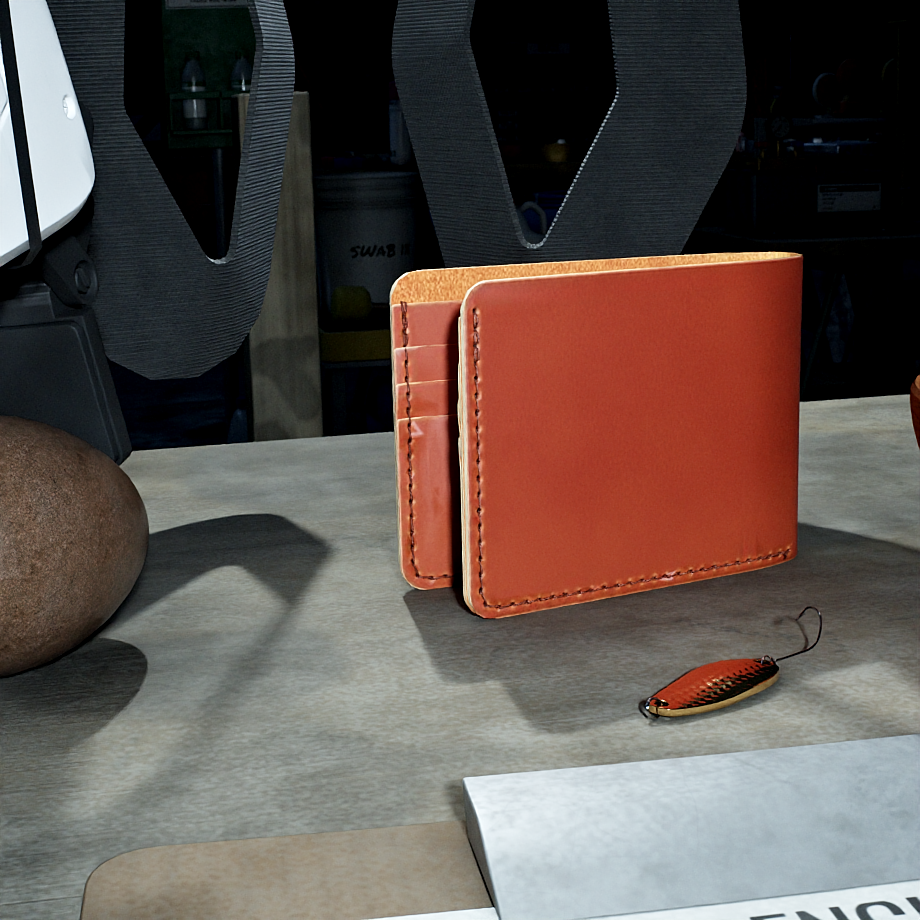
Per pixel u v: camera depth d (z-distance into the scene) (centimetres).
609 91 1181.5
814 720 32.0
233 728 32.4
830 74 804.9
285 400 197.4
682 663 35.5
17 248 32.9
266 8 49.8
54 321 37.4
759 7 1263.1
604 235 50.9
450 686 34.5
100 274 47.4
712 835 25.1
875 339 469.2
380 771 30.1
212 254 634.0
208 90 410.0
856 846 24.9
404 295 39.8
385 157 481.0
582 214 50.5
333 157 476.4
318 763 30.6
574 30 1232.5
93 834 27.7
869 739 27.9
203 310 49.3
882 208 442.3
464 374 37.3
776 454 42.0
